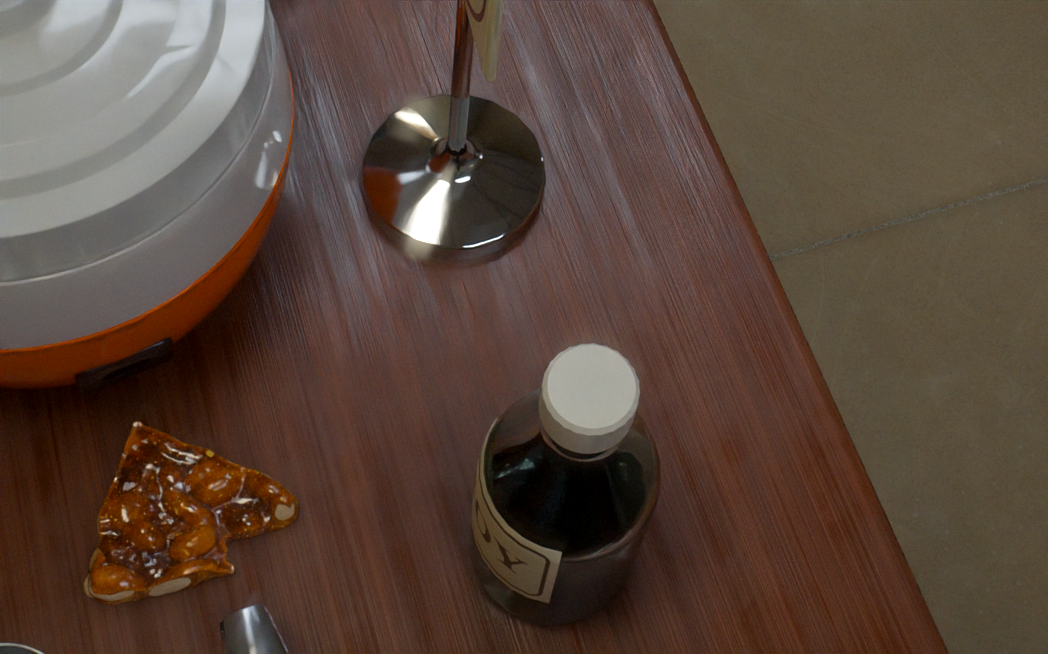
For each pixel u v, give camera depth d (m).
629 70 0.716
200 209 0.536
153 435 0.593
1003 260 1.545
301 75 0.693
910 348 1.480
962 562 1.373
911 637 0.590
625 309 0.650
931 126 1.623
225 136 0.531
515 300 0.646
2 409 0.596
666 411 0.628
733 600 0.590
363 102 0.690
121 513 0.573
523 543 0.519
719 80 1.622
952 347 1.486
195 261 0.549
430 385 0.622
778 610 0.590
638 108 0.705
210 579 0.571
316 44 0.703
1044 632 1.348
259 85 0.549
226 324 0.626
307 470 0.597
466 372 0.627
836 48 1.663
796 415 0.633
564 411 0.480
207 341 0.621
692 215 0.678
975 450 1.432
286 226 0.652
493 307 0.643
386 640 0.567
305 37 0.705
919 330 1.492
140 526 0.570
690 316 0.652
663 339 0.645
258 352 0.621
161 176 0.511
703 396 0.633
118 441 0.595
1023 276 1.538
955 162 1.602
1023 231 1.566
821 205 1.555
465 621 0.574
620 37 0.725
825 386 0.643
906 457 1.420
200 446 0.597
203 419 0.603
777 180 1.565
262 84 0.552
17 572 0.564
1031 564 1.379
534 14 0.727
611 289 0.654
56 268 0.511
